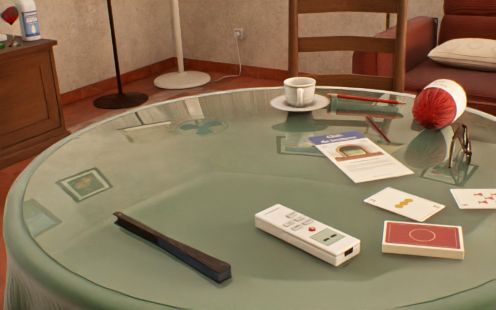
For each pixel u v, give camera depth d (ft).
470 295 2.226
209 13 14.371
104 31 13.432
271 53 13.754
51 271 2.509
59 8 12.357
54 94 10.423
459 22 9.134
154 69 14.888
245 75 14.321
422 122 3.671
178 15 13.499
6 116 9.783
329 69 13.051
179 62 13.869
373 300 2.239
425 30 9.226
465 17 9.115
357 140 3.669
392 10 6.104
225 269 2.358
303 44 6.422
